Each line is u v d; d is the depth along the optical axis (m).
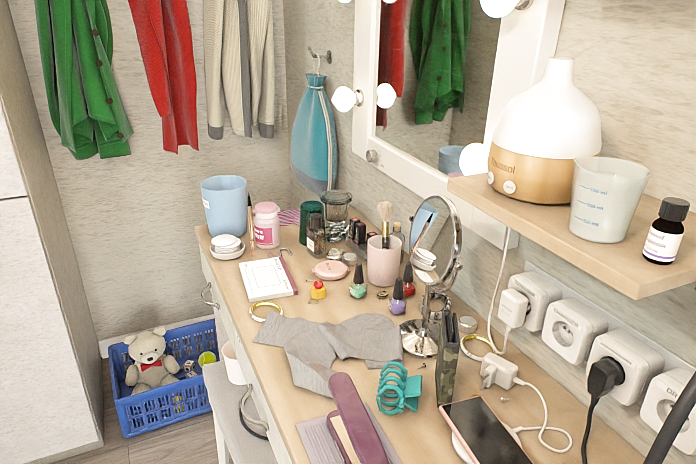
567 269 0.785
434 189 1.019
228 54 1.615
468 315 1.005
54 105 1.515
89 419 1.501
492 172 0.624
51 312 1.320
